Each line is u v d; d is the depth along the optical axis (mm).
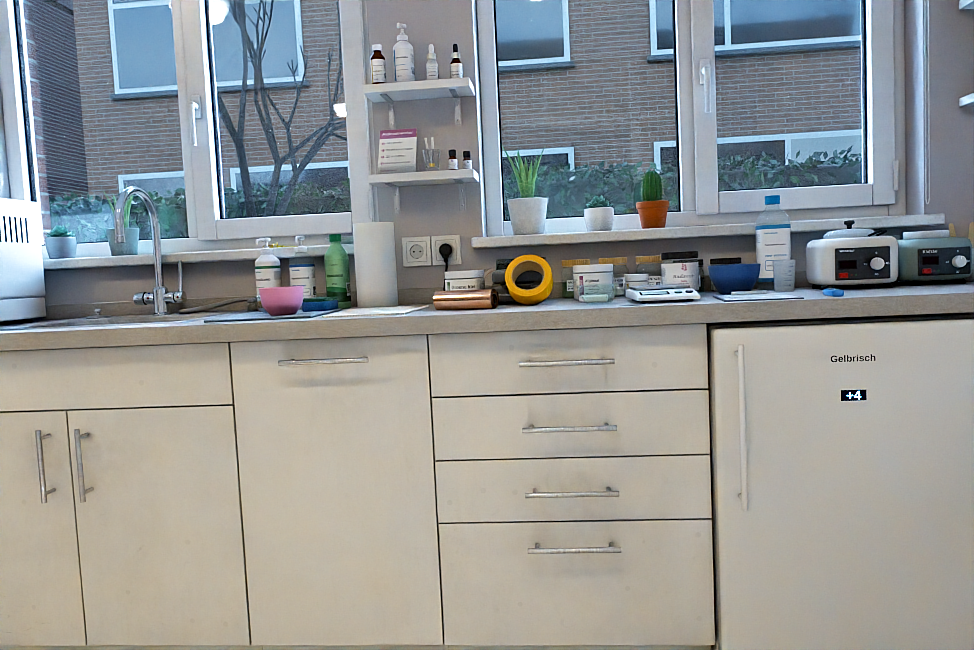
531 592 1763
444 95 2218
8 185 2503
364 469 1777
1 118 2484
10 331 1844
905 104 2240
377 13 2250
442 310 1862
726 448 1659
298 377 1775
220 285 2355
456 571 1776
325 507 1793
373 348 1754
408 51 2163
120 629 1863
